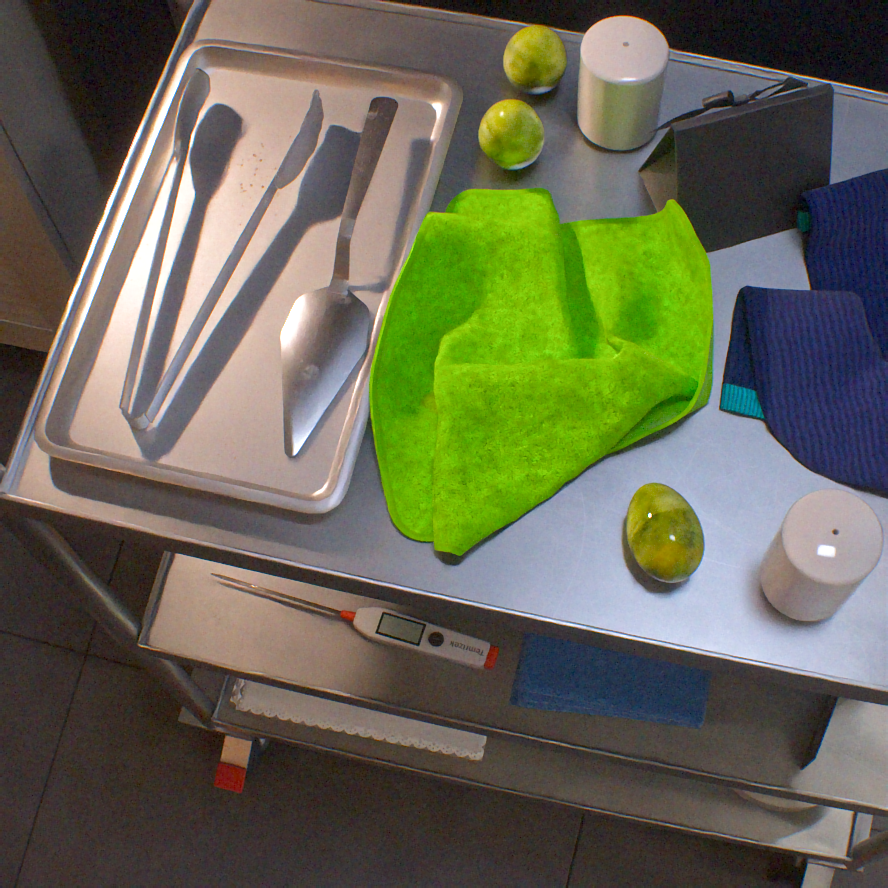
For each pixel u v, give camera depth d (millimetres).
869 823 1415
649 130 885
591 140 898
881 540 715
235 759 1522
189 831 1581
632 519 776
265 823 1582
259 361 853
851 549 711
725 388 830
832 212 840
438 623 1149
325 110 920
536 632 801
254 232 876
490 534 807
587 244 868
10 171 1293
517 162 869
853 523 716
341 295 863
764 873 1534
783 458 816
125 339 863
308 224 888
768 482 811
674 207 832
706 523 804
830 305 830
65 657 1666
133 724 1631
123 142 1390
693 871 1540
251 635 1151
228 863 1565
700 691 1112
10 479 827
